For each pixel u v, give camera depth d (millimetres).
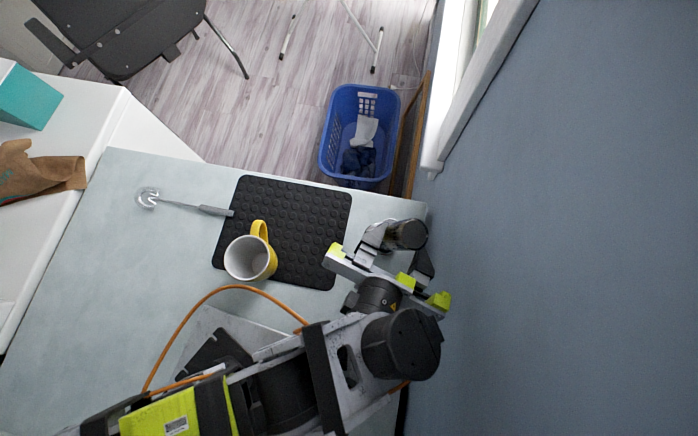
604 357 152
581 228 187
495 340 273
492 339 279
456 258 442
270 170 1715
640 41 168
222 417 222
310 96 1852
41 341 618
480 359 296
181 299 635
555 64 258
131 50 1287
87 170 729
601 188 176
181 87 1893
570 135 217
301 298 630
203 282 644
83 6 1050
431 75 1380
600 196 176
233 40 1991
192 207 694
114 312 631
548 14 289
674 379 118
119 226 685
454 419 334
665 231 133
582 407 160
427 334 247
